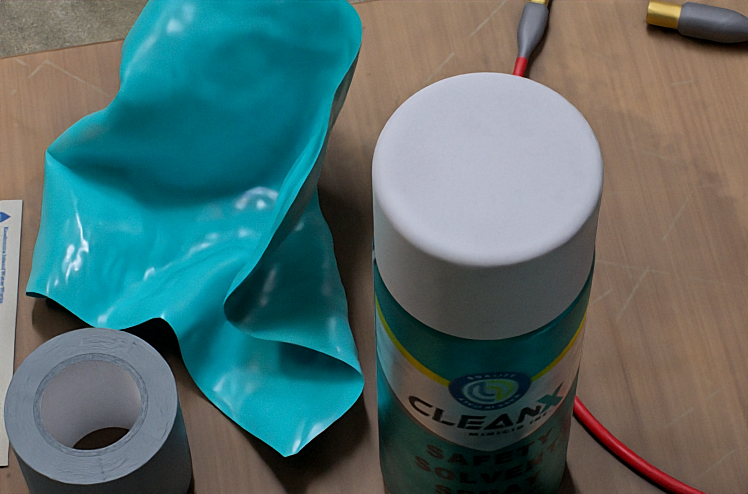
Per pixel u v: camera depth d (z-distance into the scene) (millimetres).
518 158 544
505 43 791
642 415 712
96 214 731
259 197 756
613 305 734
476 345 564
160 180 751
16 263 746
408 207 537
